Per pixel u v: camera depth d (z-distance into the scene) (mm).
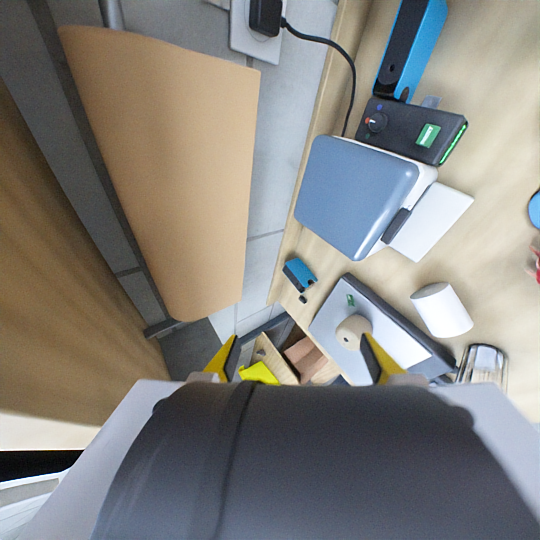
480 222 252
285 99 302
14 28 122
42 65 142
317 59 286
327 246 514
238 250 300
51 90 155
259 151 340
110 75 111
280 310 1025
